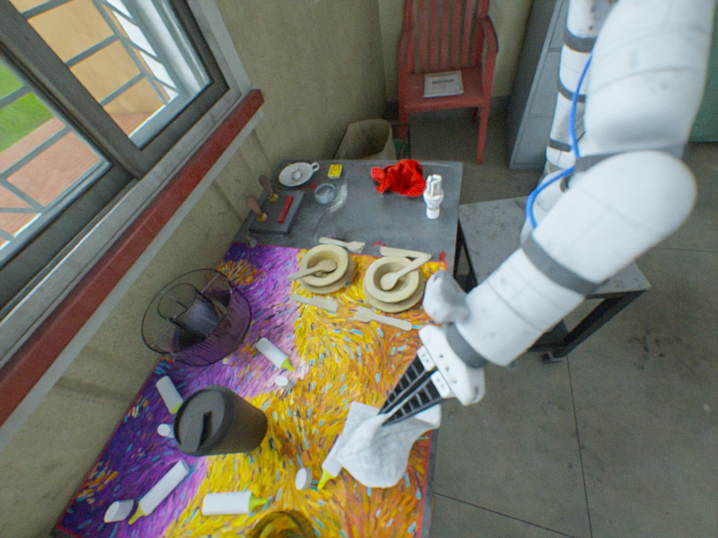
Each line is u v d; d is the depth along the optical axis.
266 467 0.487
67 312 0.453
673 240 1.413
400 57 1.613
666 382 1.092
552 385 1.148
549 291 0.250
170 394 0.572
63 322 0.449
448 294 0.292
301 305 0.657
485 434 1.093
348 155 1.349
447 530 0.961
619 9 0.235
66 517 0.495
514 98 1.941
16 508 0.446
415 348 0.559
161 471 0.511
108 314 0.536
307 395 0.543
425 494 0.434
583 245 0.230
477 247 0.834
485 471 1.031
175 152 0.627
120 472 0.521
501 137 2.083
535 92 1.500
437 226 0.726
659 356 1.144
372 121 1.347
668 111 0.215
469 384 0.299
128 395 0.591
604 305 0.808
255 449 0.505
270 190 0.835
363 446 0.370
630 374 1.126
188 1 0.619
